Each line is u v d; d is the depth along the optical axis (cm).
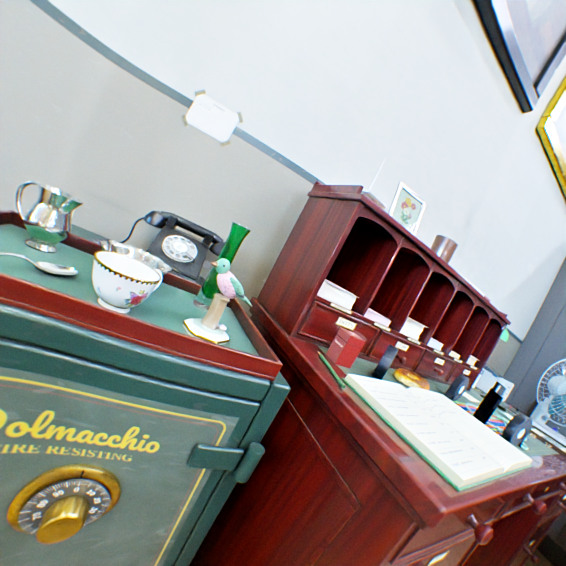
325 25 74.1
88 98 58.0
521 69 106.7
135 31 57.5
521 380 193.2
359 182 97.0
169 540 42.9
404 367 88.0
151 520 39.8
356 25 77.6
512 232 148.2
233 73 69.4
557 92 126.1
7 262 30.3
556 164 143.4
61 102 56.2
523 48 106.3
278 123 79.4
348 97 85.0
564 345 177.6
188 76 65.3
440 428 46.6
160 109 65.3
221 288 42.0
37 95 54.3
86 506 31.4
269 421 43.1
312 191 81.6
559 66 122.7
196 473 40.3
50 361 27.0
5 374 25.4
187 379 35.1
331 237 66.7
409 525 30.5
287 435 55.2
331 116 85.0
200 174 75.5
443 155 108.9
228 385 37.9
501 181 130.4
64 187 61.7
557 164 143.2
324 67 78.5
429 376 97.8
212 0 61.4
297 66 75.4
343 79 82.2
